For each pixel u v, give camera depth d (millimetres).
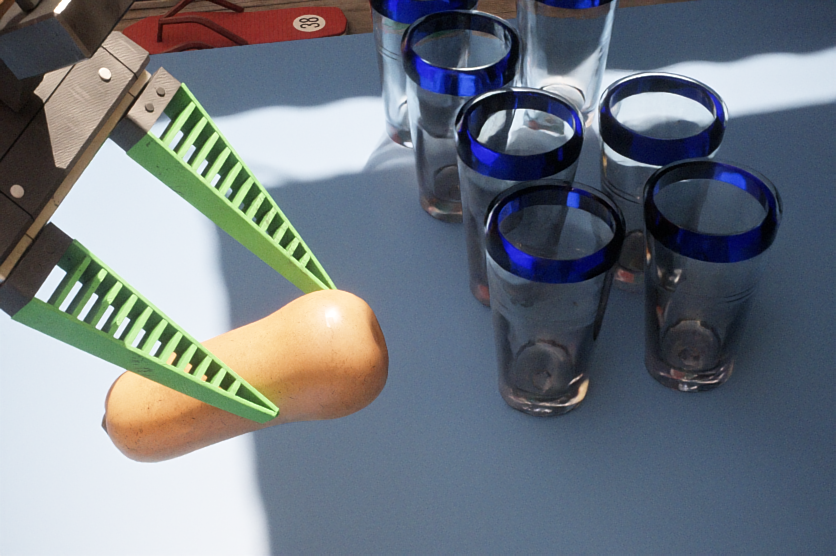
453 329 1164
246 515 1028
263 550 1005
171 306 1183
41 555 1001
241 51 1450
